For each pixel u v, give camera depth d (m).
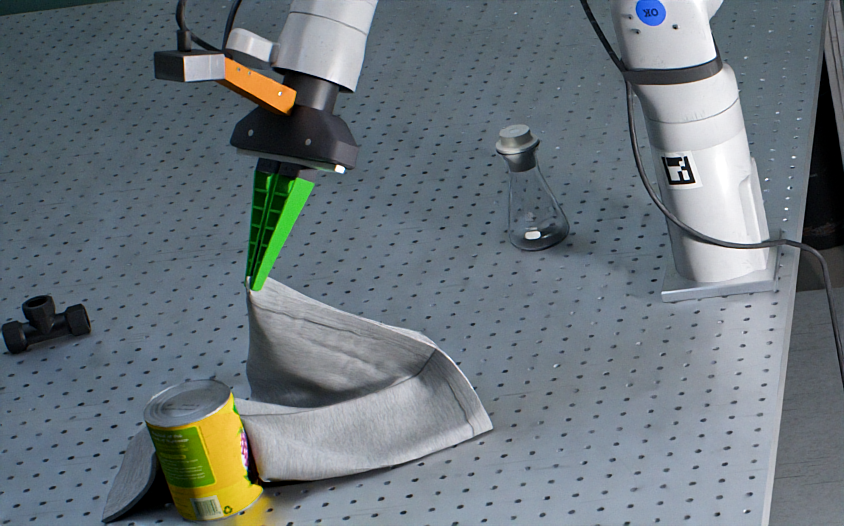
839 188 3.972
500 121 2.608
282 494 1.947
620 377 2.036
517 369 2.079
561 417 1.989
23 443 2.101
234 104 2.788
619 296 2.176
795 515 2.871
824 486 2.920
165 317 2.290
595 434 1.955
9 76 3.008
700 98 2.048
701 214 2.108
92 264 2.432
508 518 1.858
